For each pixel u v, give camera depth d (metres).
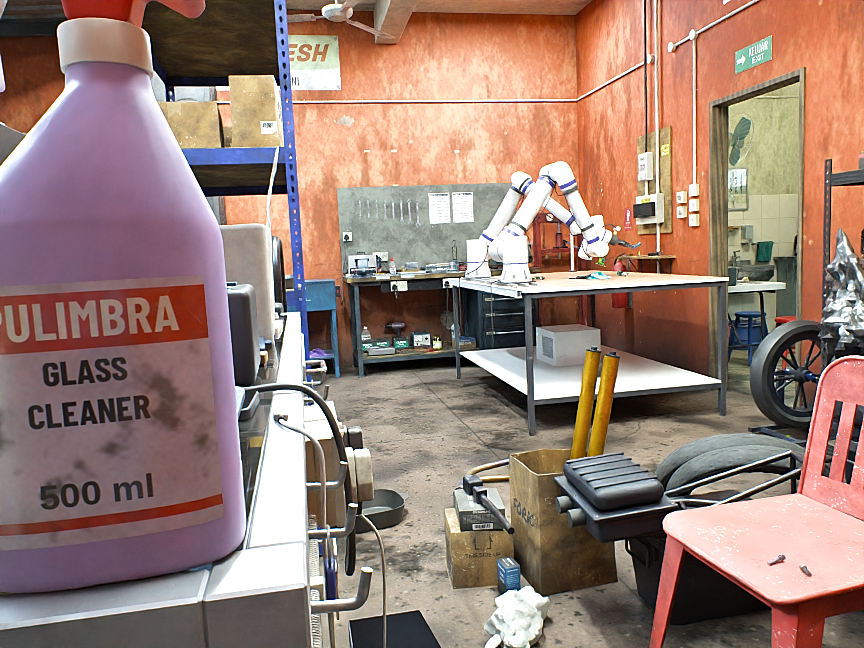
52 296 0.240
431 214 6.583
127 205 0.245
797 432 3.728
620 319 6.188
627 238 5.952
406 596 2.164
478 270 5.034
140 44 0.258
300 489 0.349
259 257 0.880
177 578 0.257
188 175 0.263
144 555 0.254
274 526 0.302
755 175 6.604
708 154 4.713
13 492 0.243
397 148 6.497
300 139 6.314
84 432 0.245
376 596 2.173
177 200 0.254
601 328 6.596
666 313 5.399
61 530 0.246
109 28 0.249
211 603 0.242
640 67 5.537
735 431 3.803
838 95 3.566
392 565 2.382
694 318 5.018
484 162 6.676
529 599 1.952
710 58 4.617
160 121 0.261
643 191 5.594
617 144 6.017
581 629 1.933
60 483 0.245
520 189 4.946
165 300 0.250
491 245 4.407
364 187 6.431
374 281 5.943
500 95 6.639
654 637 1.702
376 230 6.495
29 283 0.238
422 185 6.537
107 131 0.247
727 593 1.942
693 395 4.711
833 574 1.347
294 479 0.365
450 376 5.833
